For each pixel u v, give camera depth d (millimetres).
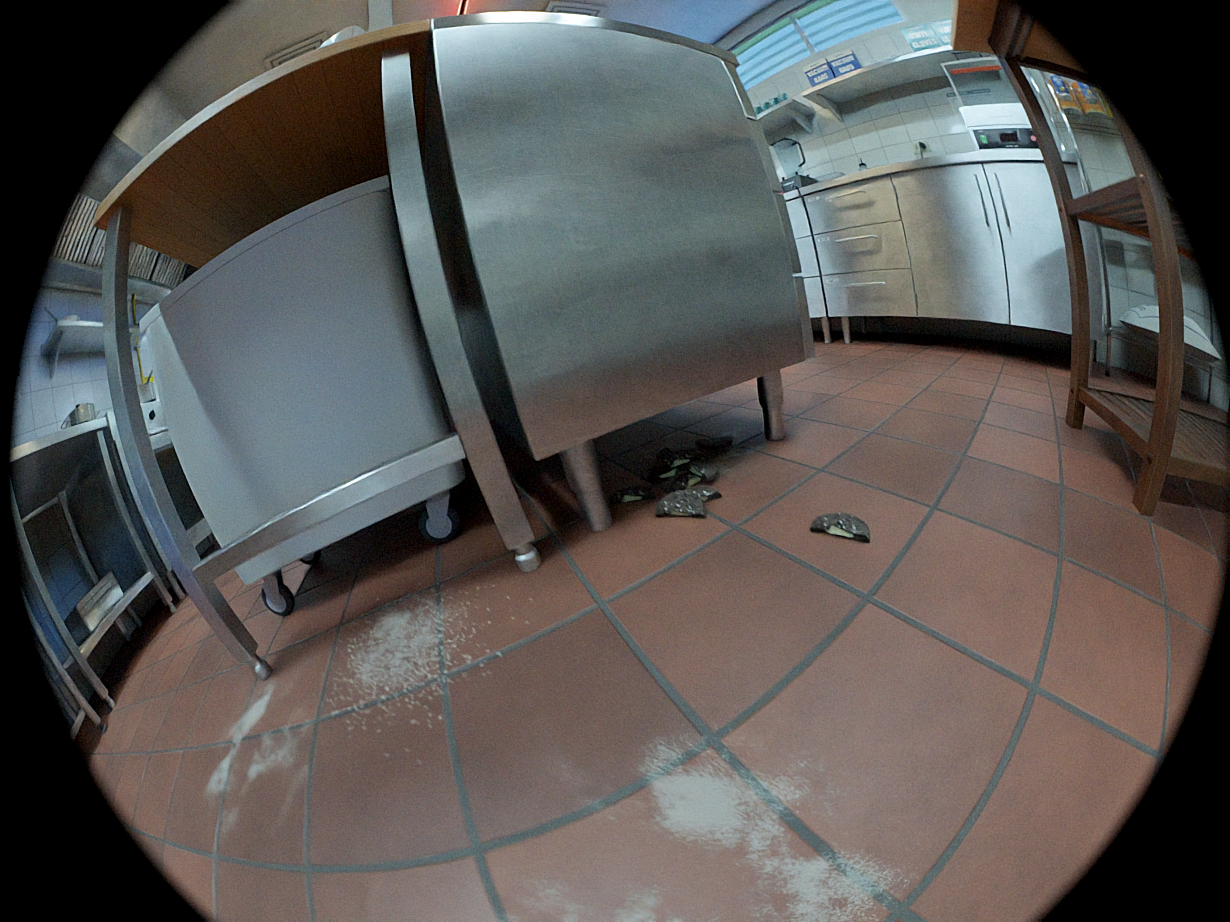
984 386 633
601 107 306
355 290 389
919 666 190
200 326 243
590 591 403
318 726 233
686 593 362
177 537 203
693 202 406
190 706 184
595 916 92
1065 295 420
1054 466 279
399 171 251
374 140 347
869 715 176
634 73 299
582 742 227
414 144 245
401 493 510
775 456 601
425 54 198
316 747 205
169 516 194
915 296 1045
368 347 426
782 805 143
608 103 307
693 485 580
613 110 313
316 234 321
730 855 121
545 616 378
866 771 139
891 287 1136
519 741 233
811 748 174
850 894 65
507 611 397
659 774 190
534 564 466
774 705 217
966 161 501
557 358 388
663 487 602
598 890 111
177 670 252
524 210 319
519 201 313
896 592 266
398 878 99
